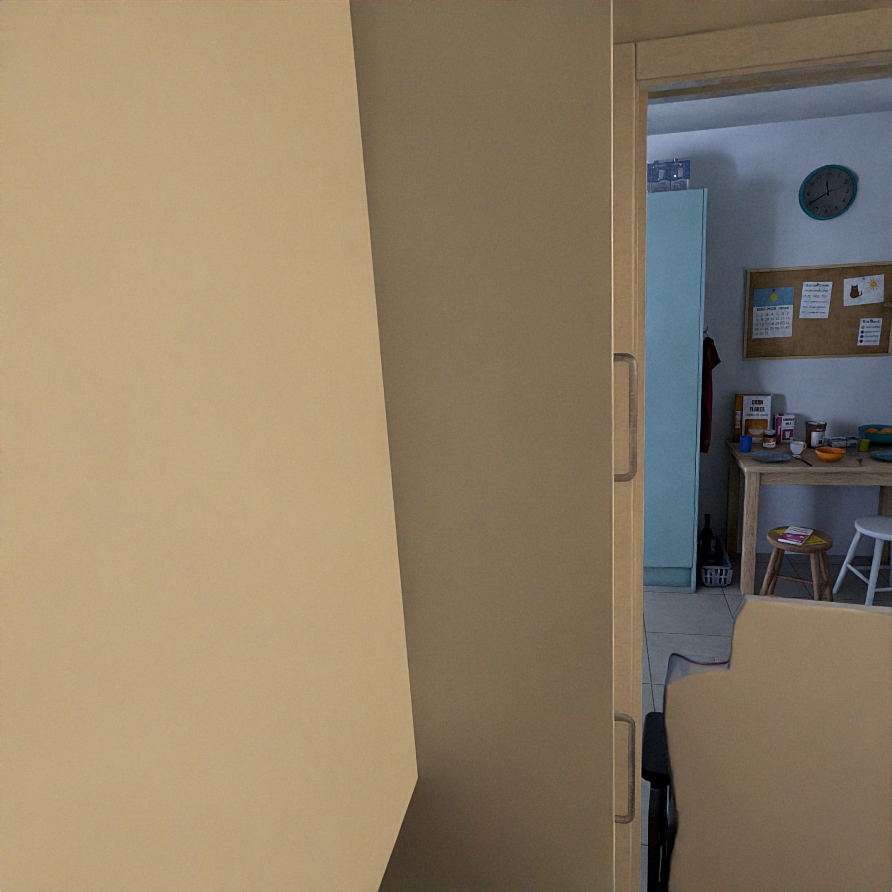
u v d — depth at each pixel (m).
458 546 0.470
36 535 0.170
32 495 0.169
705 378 3.677
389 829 0.447
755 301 3.899
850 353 3.866
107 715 0.194
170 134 0.224
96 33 0.191
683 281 3.425
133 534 0.205
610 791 0.495
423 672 0.503
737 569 4.080
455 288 0.425
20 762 0.165
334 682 0.357
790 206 3.750
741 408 3.971
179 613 0.227
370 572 0.414
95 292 0.190
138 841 0.206
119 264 0.200
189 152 0.234
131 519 0.204
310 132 0.332
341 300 0.371
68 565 0.180
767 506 4.196
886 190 3.636
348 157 0.382
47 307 0.174
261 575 0.282
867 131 3.585
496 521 0.460
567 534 0.451
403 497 0.470
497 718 0.500
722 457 4.177
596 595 0.458
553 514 0.450
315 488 0.335
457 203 0.411
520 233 0.408
